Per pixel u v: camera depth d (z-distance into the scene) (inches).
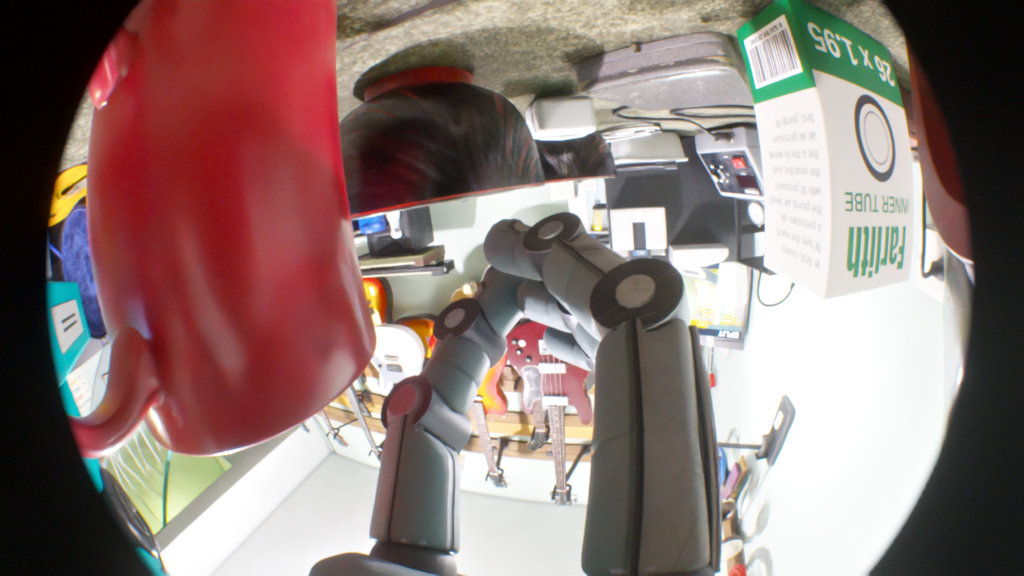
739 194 16.07
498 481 58.98
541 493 75.91
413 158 4.61
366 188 4.69
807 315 18.64
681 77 4.81
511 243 3.08
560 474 50.82
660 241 21.41
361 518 71.66
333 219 2.50
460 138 4.78
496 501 78.90
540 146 11.49
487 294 3.92
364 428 66.74
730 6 2.81
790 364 21.03
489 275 4.19
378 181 4.66
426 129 4.59
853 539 5.45
